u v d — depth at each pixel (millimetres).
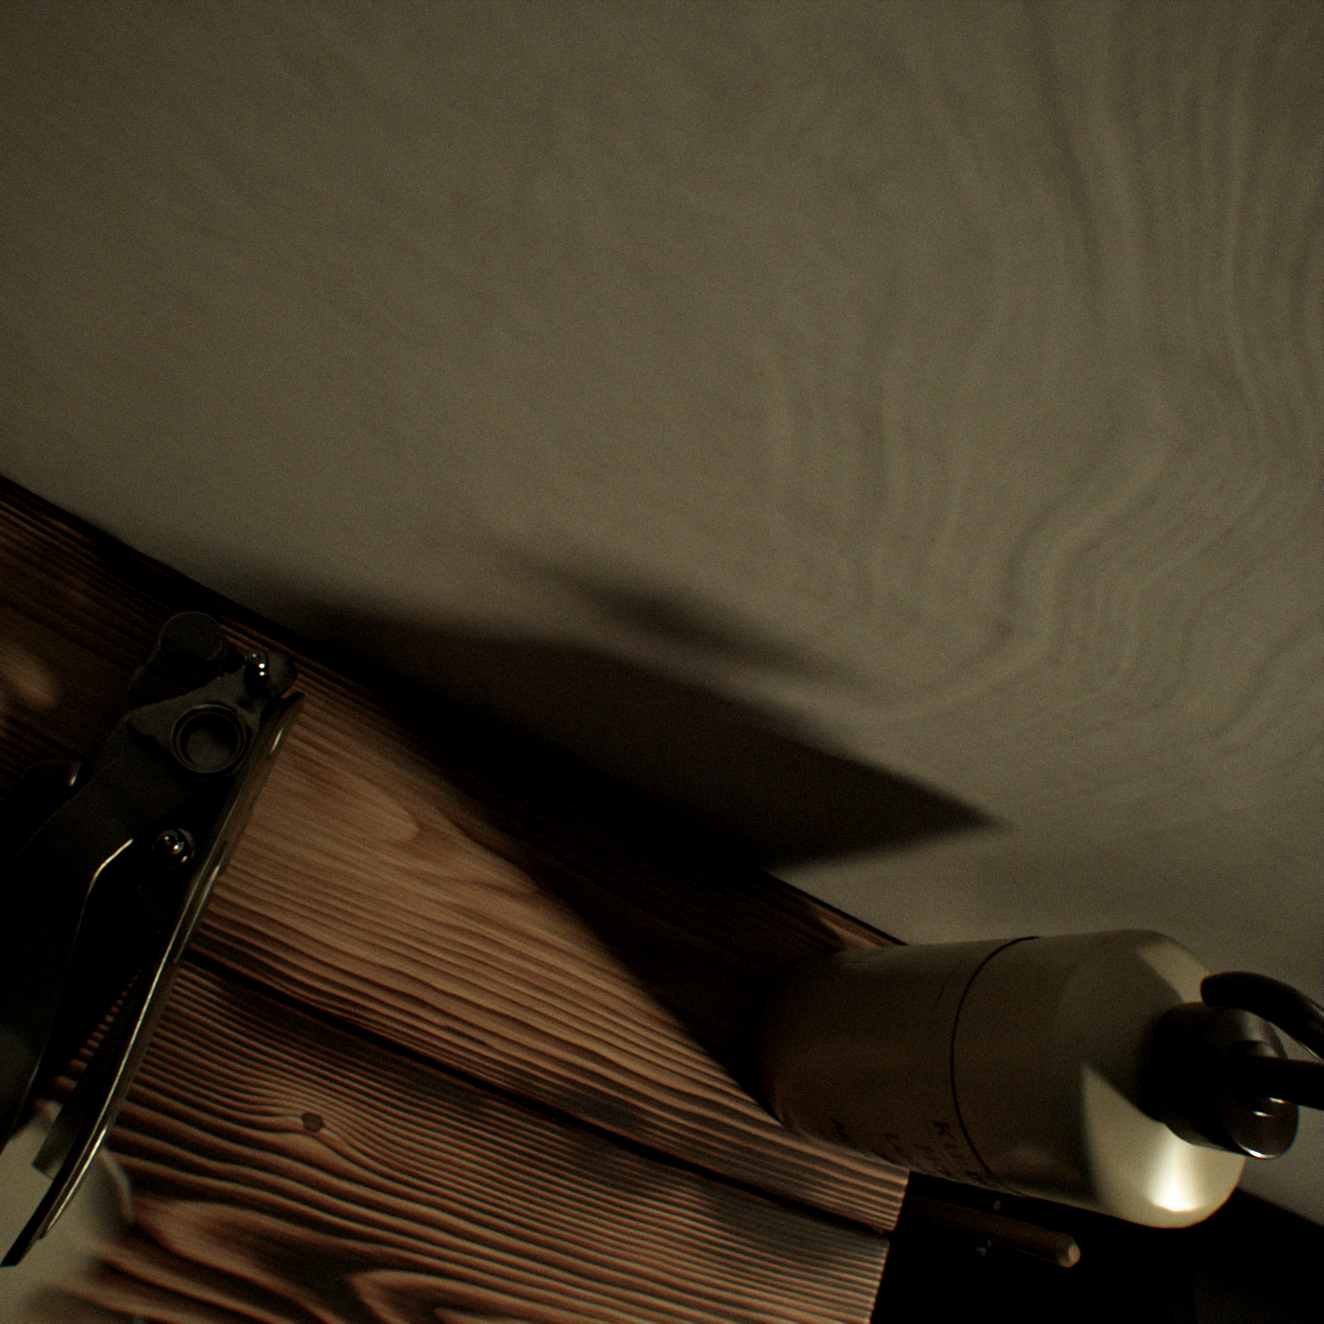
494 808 297
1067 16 77
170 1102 233
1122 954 193
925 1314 1039
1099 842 217
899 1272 1046
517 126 108
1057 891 253
